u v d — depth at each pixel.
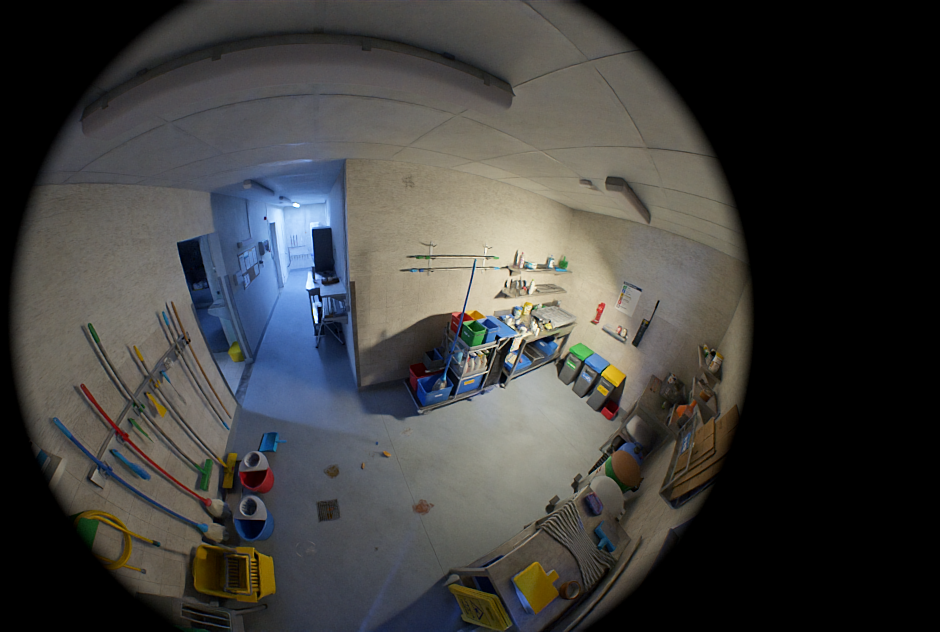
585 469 1.331
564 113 0.378
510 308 2.746
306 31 0.195
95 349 0.492
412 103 0.580
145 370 0.870
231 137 0.679
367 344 2.341
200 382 1.524
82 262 0.405
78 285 0.391
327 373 2.969
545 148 0.730
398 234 1.872
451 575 0.829
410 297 2.217
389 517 1.317
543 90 0.312
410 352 2.576
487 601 0.350
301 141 0.956
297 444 1.930
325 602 0.647
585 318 2.444
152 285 1.014
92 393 0.422
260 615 0.438
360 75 0.322
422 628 0.471
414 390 2.448
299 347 3.518
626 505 0.631
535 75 0.263
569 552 0.411
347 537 1.149
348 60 0.265
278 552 0.947
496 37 0.181
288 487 1.494
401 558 0.996
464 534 1.122
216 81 0.217
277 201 4.535
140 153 0.424
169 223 1.162
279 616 0.473
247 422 2.087
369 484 1.597
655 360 1.326
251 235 3.403
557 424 1.948
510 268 2.335
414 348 2.564
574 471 1.362
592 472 1.111
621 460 0.855
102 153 0.245
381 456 1.867
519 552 0.514
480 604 0.376
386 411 2.391
